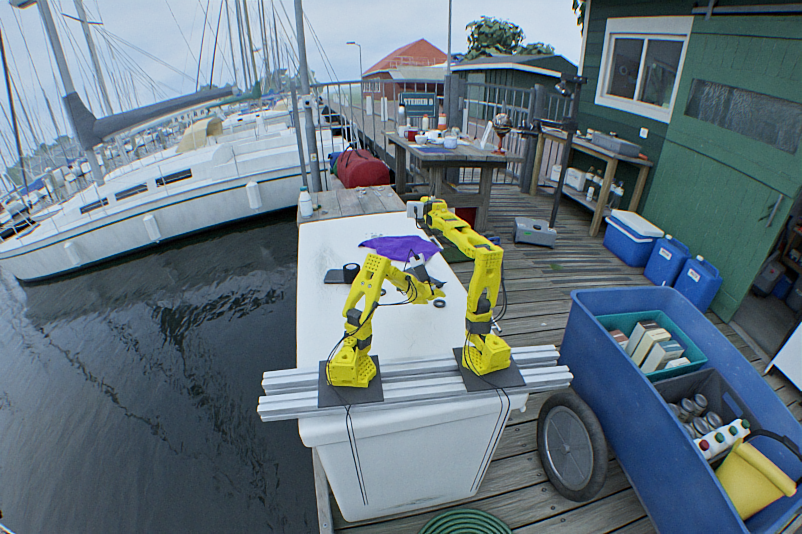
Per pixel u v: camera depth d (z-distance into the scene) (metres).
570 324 1.093
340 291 1.046
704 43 1.184
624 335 1.092
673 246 2.050
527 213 3.164
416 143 2.216
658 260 2.169
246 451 2.561
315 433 0.705
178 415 2.804
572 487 1.083
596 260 2.487
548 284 2.191
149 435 2.652
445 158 1.917
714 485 0.577
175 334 3.614
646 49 1.716
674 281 2.149
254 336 3.510
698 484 0.628
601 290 1.065
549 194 3.734
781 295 2.336
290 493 2.328
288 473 2.436
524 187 3.626
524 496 1.203
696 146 1.700
